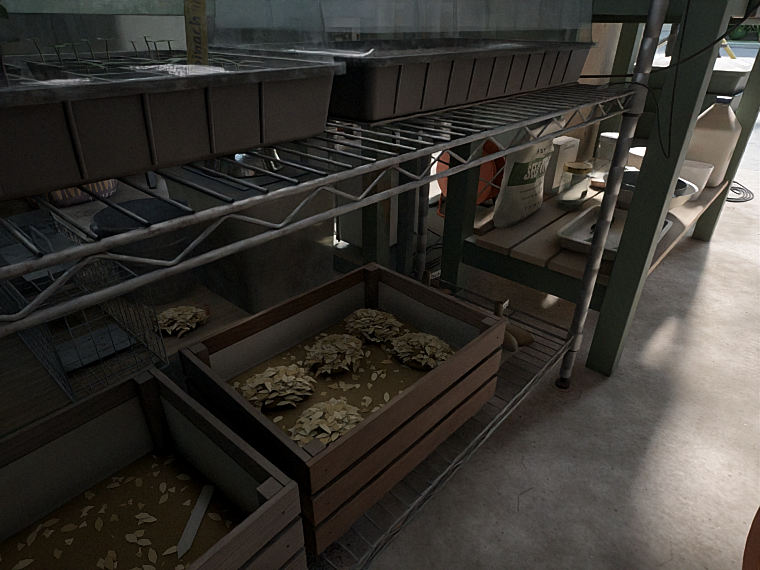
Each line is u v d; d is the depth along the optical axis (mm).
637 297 1048
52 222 1008
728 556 757
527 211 1330
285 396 699
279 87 376
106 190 2191
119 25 1973
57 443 580
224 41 1419
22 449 552
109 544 564
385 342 852
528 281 1198
